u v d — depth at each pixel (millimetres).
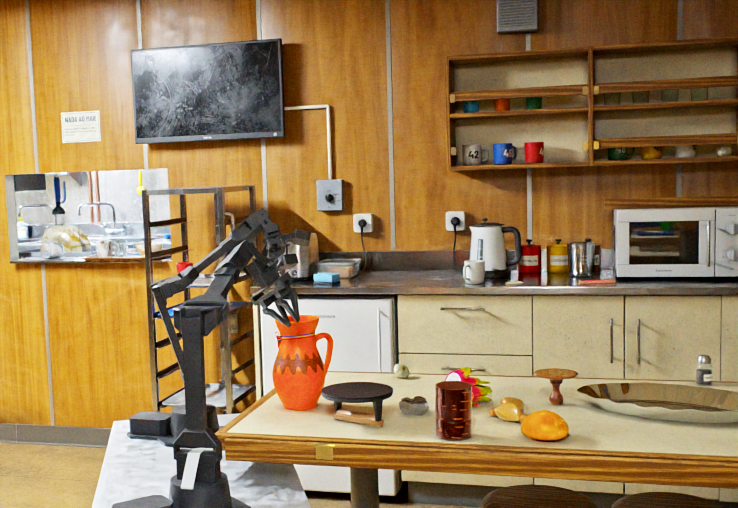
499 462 2105
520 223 4226
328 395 2307
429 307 3807
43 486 4355
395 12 4283
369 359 3896
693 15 3937
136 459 2512
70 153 4824
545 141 4151
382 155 4370
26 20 4812
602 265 4125
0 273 5017
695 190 4007
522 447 2113
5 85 4888
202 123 4500
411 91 4301
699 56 3940
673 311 3546
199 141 4618
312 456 2229
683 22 3951
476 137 4233
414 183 4342
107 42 4700
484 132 4221
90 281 4870
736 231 3576
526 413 2397
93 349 4907
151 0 4611
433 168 4310
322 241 4495
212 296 2131
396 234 4391
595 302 3623
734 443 2085
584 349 3653
